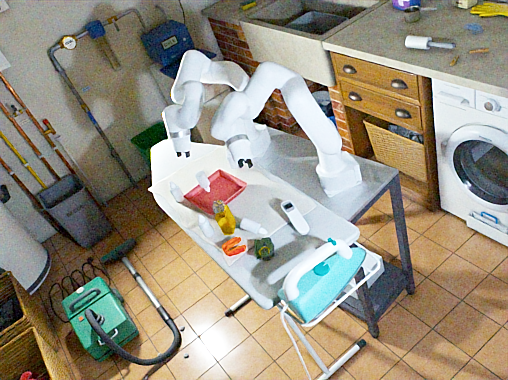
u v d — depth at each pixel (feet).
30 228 10.629
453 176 7.248
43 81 9.522
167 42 9.853
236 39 10.473
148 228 10.227
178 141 5.347
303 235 4.719
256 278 4.469
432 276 7.374
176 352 7.630
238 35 10.279
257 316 7.721
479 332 6.504
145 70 10.661
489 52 6.159
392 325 6.940
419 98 6.902
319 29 9.801
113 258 9.659
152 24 10.323
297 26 9.697
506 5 6.986
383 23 7.677
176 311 8.273
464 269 7.311
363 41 7.393
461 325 6.650
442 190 7.951
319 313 4.035
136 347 7.927
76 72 9.818
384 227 8.398
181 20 10.666
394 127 8.718
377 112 7.920
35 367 7.853
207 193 5.598
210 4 10.910
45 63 9.406
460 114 6.573
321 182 5.635
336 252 4.478
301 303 3.908
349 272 4.182
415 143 7.923
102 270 9.617
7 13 8.689
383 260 7.303
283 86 4.685
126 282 9.162
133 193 11.399
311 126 4.668
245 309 7.893
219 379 7.058
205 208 5.398
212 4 10.919
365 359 6.665
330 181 5.505
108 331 7.595
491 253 7.391
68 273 9.843
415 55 6.627
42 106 9.707
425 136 7.301
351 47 7.352
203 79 5.653
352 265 4.202
